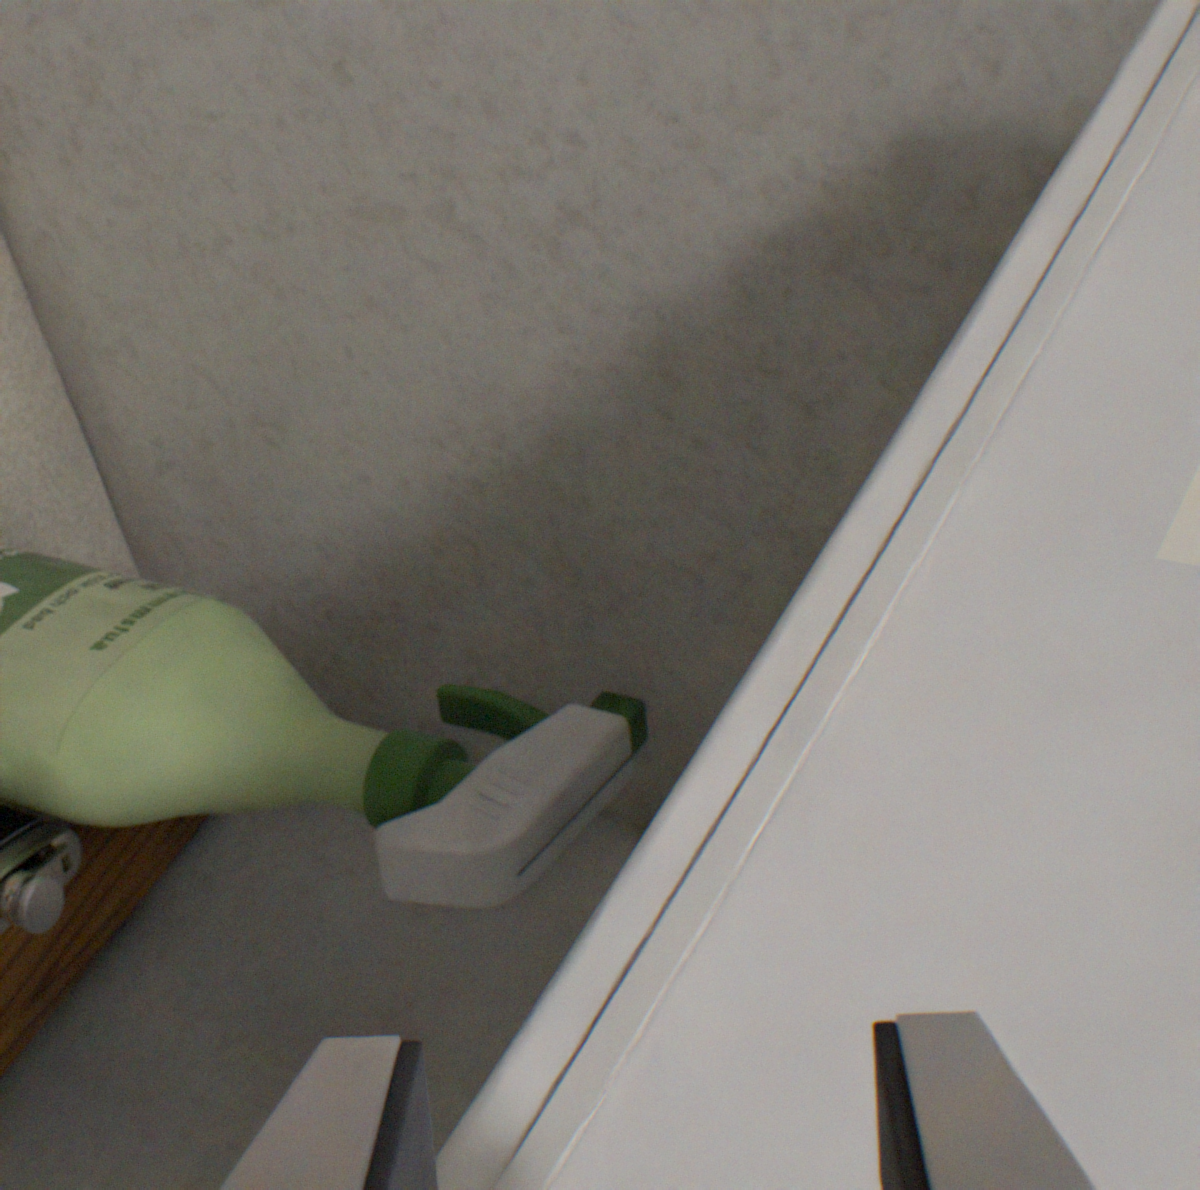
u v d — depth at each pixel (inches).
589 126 25.00
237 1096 31.34
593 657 31.11
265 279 29.80
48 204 31.34
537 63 24.82
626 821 33.18
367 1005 31.96
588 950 11.71
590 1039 11.21
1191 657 12.08
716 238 25.02
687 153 24.46
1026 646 12.49
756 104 23.52
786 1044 10.92
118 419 33.76
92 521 34.86
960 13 21.44
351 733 27.99
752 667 13.00
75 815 29.04
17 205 31.74
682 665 30.15
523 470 29.39
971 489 13.60
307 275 29.28
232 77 27.66
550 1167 10.69
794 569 27.74
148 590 30.87
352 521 32.17
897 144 22.84
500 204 26.54
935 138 22.53
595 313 26.83
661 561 29.03
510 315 27.66
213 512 33.95
